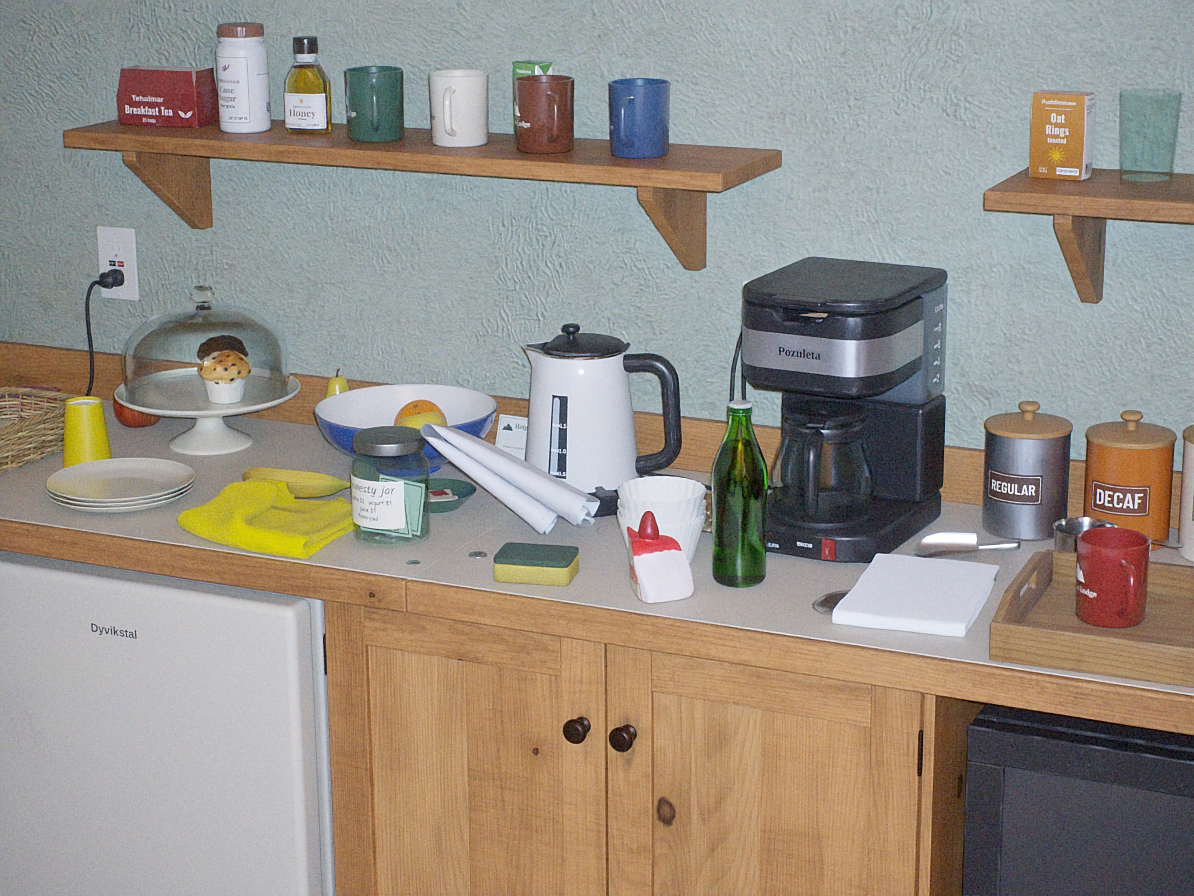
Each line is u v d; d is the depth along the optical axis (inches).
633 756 111.91
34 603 123.79
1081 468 121.93
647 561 110.36
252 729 119.79
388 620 115.91
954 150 121.41
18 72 145.00
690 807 111.70
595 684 111.79
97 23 141.70
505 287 134.44
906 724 105.45
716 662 108.75
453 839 118.00
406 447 117.44
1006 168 120.49
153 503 123.60
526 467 117.40
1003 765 106.34
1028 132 119.52
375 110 126.69
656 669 110.19
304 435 139.32
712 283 128.99
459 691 115.61
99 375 147.24
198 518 120.48
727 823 111.07
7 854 129.10
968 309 123.22
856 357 112.11
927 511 120.21
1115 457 115.97
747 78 125.16
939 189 122.26
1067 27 117.40
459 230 134.82
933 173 122.18
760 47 124.41
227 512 119.61
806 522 115.93
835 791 108.21
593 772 113.08
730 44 125.08
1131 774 103.84
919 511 119.18
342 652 117.56
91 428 131.76
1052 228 120.26
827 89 123.43
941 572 112.38
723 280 128.67
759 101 125.20
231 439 136.37
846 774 107.75
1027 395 123.02
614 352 122.79
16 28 144.26
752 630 106.78
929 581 111.08
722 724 109.84
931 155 121.98
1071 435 122.57
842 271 118.24
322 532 118.57
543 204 132.10
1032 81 118.80
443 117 126.45
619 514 115.35
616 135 122.63
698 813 111.60
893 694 105.35
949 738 108.33
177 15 139.18
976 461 124.25
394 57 133.76
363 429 119.84
